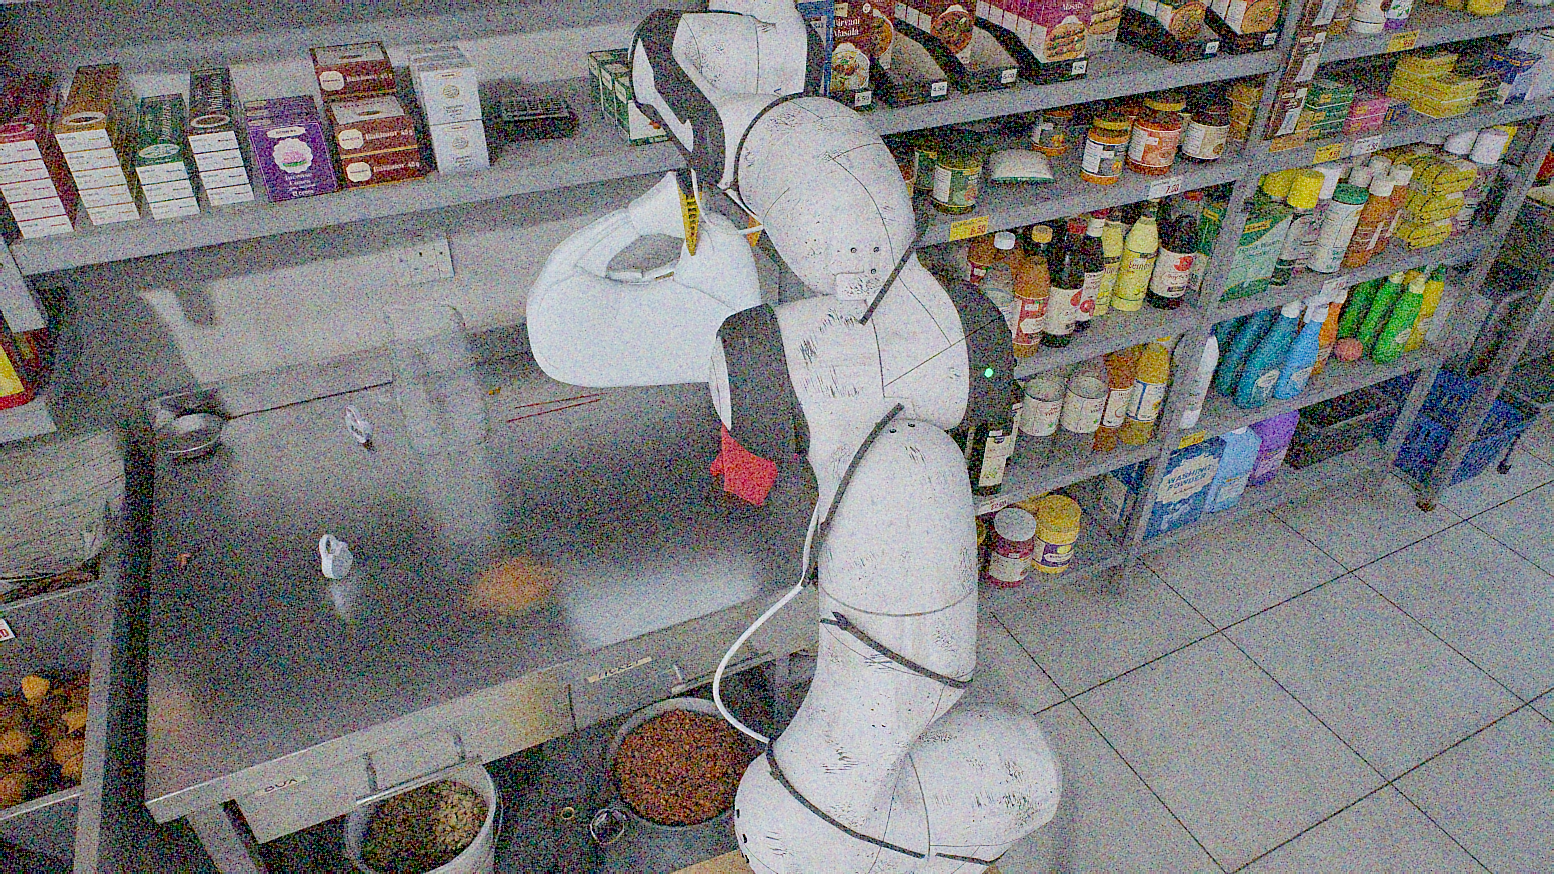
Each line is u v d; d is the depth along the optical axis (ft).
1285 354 7.152
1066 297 5.809
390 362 5.212
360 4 4.310
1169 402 6.873
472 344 5.358
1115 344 6.184
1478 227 7.482
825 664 2.284
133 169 3.618
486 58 4.655
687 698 6.014
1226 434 7.614
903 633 2.122
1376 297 7.770
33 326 3.498
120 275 4.495
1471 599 7.982
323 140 3.605
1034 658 7.432
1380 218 6.711
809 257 2.241
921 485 2.033
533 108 4.317
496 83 4.736
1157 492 7.348
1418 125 6.288
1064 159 5.746
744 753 5.743
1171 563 8.262
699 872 3.482
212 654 3.799
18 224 3.346
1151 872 6.099
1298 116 5.611
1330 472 8.469
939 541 2.068
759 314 2.237
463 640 3.873
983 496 6.531
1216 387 7.511
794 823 2.283
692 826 5.340
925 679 2.171
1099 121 5.304
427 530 4.369
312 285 4.891
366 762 3.772
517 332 5.435
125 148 3.567
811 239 2.216
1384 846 6.259
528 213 5.165
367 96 3.858
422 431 4.943
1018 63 4.927
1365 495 8.988
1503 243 7.802
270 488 4.580
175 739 3.494
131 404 4.833
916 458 2.047
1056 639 7.583
